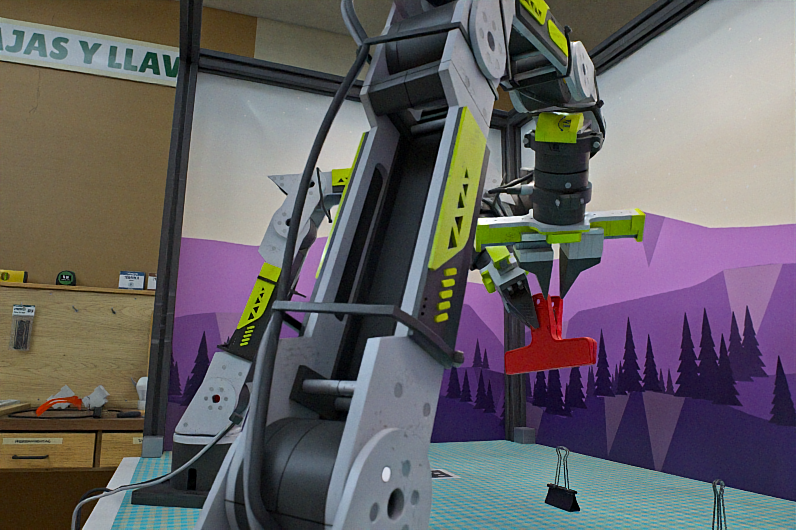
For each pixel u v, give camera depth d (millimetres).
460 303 267
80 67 2374
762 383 811
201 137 1219
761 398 811
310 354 257
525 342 1401
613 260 1131
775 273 807
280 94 1303
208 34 2604
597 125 582
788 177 799
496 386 1396
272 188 1261
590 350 618
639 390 1037
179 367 1131
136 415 1831
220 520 214
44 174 2273
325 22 2740
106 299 2192
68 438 1711
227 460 221
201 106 1229
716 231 908
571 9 2590
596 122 581
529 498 773
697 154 955
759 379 816
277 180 791
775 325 800
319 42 2792
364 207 311
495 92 335
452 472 955
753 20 868
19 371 2050
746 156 866
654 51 1066
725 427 862
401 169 334
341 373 271
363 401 202
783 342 787
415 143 344
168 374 1085
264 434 213
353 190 300
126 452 1761
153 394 1070
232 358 751
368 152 311
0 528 2028
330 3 2591
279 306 244
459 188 272
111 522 616
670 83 1023
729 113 900
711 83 937
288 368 244
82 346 2137
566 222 577
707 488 839
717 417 877
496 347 1413
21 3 2340
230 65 1228
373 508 194
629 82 1125
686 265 960
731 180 889
